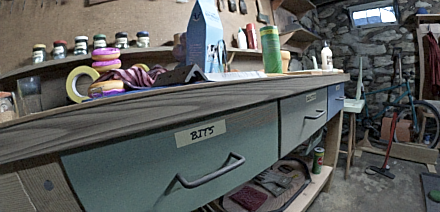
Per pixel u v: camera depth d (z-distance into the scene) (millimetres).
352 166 1099
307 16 1739
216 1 845
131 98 146
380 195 663
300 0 1097
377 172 832
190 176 218
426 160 617
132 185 171
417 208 378
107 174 153
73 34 466
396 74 1193
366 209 624
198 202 231
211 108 203
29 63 366
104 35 502
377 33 1280
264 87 259
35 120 92
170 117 173
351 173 1015
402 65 1094
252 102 245
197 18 383
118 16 566
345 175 974
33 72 359
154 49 597
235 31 950
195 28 394
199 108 193
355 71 1693
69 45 465
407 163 784
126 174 167
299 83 333
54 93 455
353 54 1670
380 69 1373
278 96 285
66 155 125
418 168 649
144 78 347
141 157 177
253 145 289
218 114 236
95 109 127
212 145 235
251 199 747
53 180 125
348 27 1609
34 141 91
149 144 182
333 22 1777
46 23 380
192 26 398
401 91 1098
